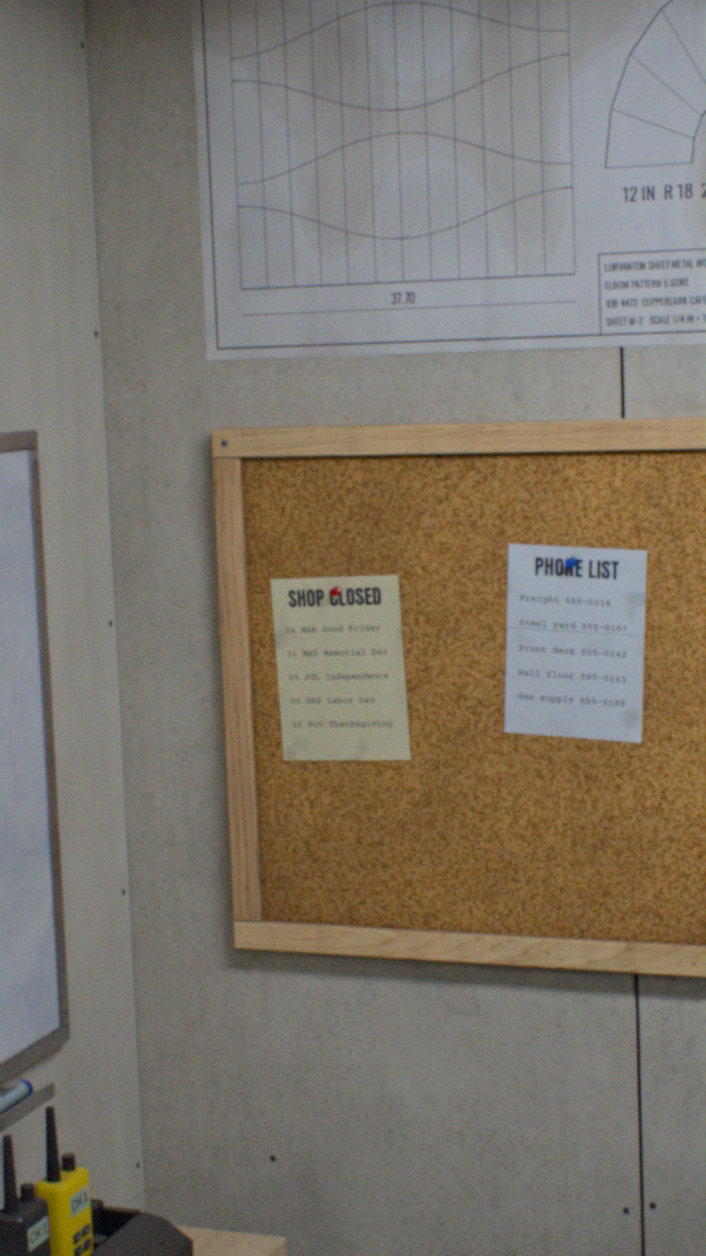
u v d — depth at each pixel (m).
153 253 2.461
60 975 2.387
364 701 2.427
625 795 2.343
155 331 2.472
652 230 2.273
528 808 2.380
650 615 2.310
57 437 2.403
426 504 2.376
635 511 2.302
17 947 2.309
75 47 2.432
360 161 2.368
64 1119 2.430
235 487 2.439
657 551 2.299
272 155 2.400
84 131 2.453
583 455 2.313
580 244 2.300
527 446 2.323
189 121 2.428
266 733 2.472
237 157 2.413
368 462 2.392
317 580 2.428
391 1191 2.505
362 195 2.372
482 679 2.380
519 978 2.423
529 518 2.340
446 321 2.358
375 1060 2.492
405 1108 2.487
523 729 2.371
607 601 2.323
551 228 2.308
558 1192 2.438
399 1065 2.483
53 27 2.387
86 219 2.459
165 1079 2.584
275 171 2.401
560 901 2.381
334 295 2.396
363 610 2.415
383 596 2.405
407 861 2.434
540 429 2.316
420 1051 2.472
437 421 2.376
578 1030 2.407
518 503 2.342
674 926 2.343
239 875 2.495
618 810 2.347
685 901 2.335
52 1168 2.168
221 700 2.501
